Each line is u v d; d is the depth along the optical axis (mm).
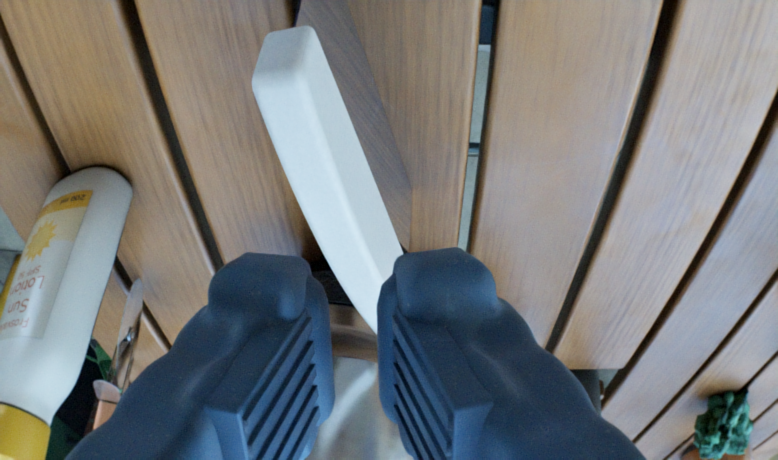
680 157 297
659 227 343
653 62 265
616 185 328
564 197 329
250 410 88
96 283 298
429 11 246
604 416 577
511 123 291
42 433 260
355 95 242
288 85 166
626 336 446
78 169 336
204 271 410
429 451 100
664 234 347
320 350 116
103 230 310
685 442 663
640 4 231
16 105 296
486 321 108
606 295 402
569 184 321
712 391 531
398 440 277
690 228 341
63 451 2078
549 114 284
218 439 88
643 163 303
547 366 95
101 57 271
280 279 107
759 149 290
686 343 453
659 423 597
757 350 464
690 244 353
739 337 445
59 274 286
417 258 112
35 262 297
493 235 359
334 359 289
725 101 264
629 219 339
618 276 384
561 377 92
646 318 424
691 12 229
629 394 533
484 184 326
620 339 450
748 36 233
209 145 315
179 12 251
